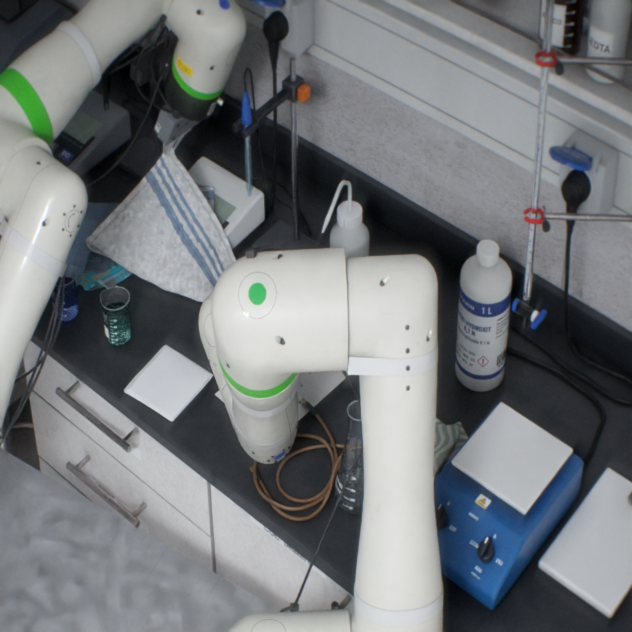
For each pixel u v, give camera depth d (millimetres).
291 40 2518
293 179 2564
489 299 2265
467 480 2138
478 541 2084
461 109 2359
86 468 2682
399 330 1704
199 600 2229
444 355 2439
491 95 2296
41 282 2073
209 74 2341
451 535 2105
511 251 2494
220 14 2288
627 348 2360
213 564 2486
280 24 2493
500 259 2298
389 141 2601
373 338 1711
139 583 2258
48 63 2198
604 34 1922
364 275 1709
